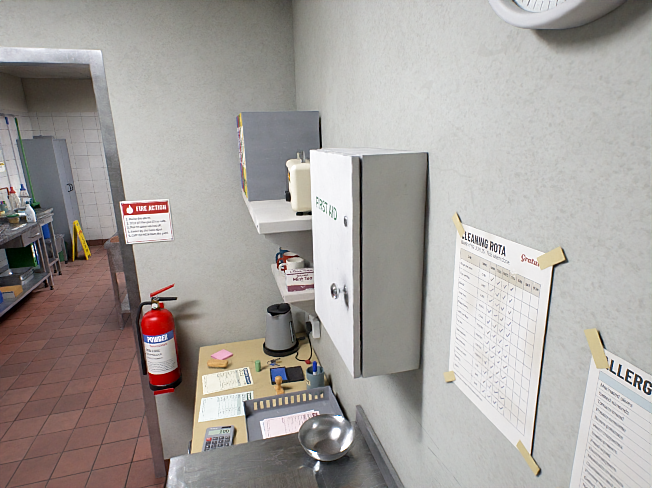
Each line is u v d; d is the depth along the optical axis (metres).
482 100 0.612
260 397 1.710
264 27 1.858
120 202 1.886
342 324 0.912
